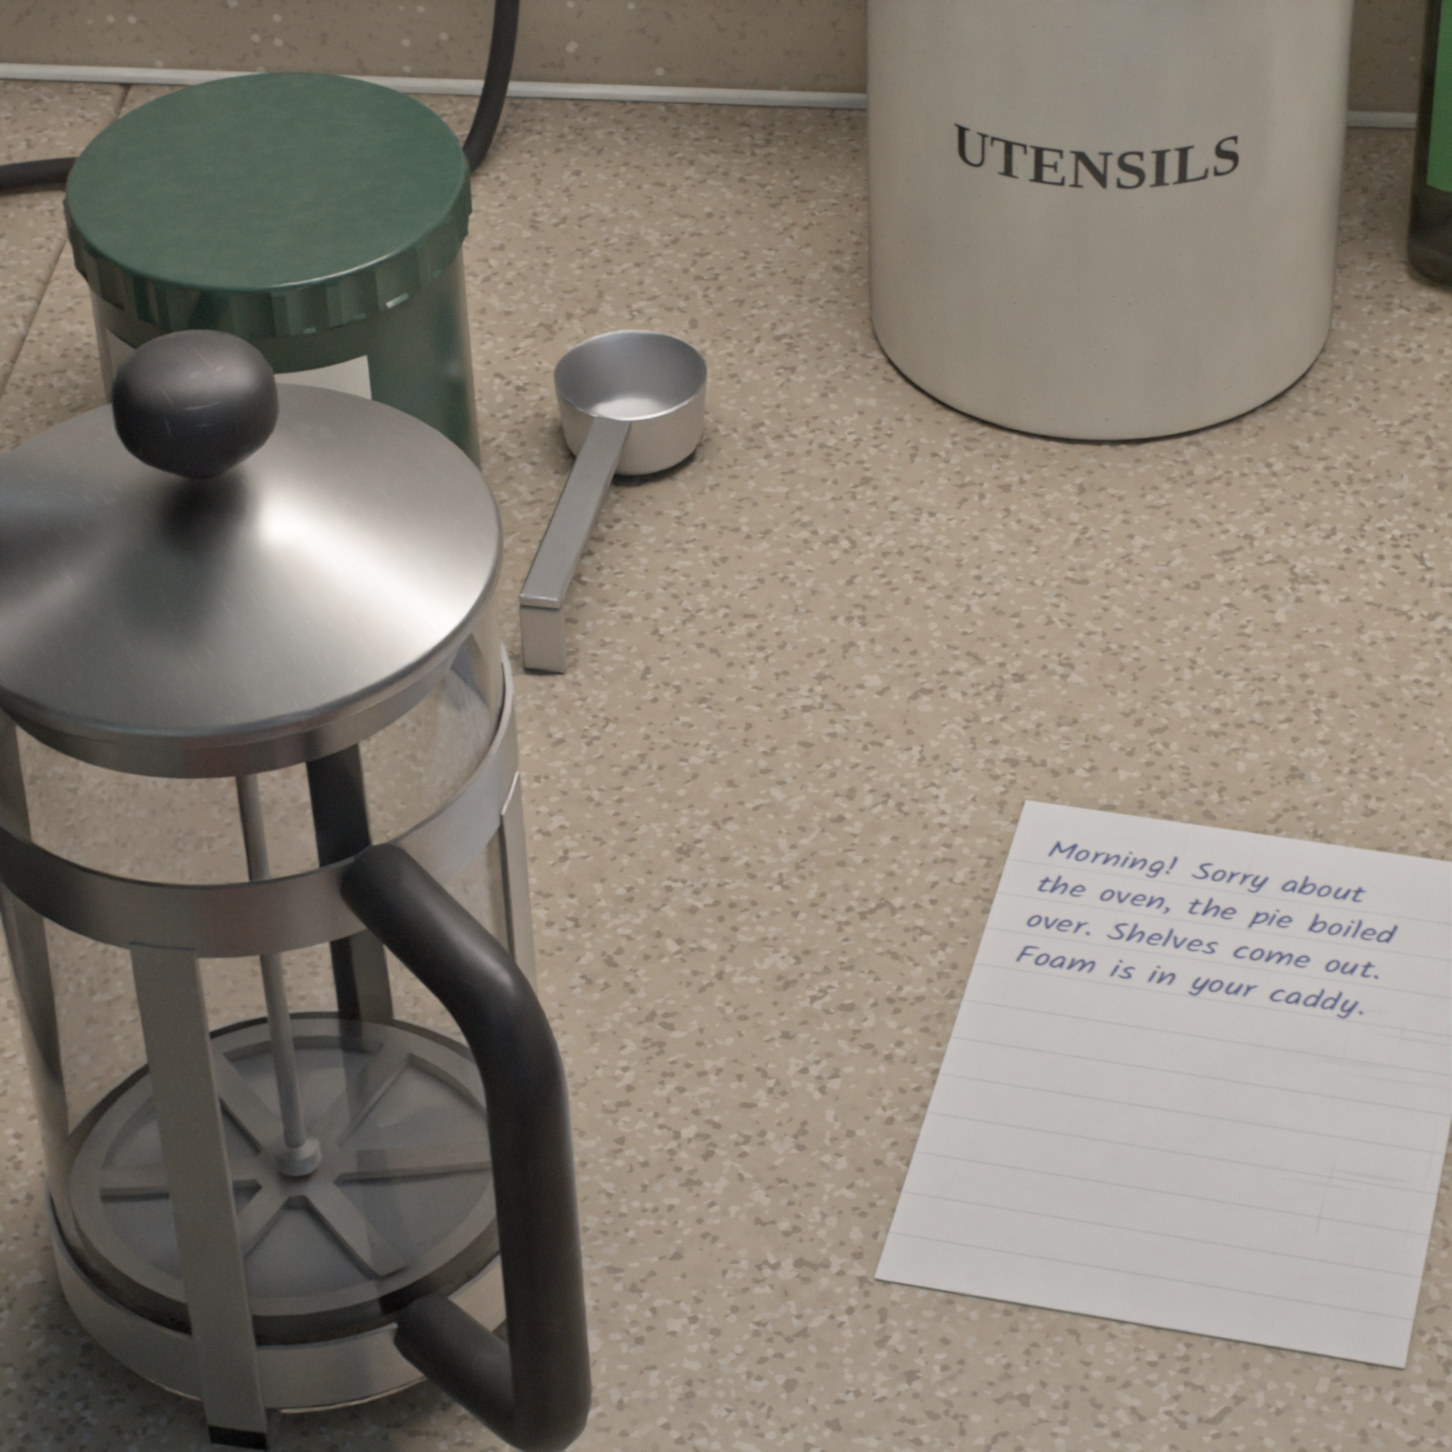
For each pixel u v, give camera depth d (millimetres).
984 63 1009
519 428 1081
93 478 748
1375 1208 868
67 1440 832
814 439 1074
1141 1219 868
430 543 743
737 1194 877
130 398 722
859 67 1186
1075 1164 880
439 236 988
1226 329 1053
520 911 791
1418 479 1055
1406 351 1096
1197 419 1067
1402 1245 860
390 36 1197
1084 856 952
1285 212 1043
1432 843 953
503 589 1031
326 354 984
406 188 996
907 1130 889
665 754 983
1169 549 1036
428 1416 834
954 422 1078
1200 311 1047
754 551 1040
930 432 1075
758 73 1191
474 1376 791
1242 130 1018
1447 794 965
